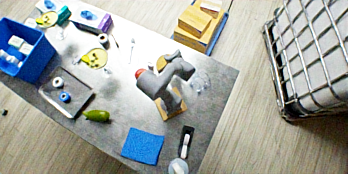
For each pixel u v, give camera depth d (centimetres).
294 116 180.1
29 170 167.1
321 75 133.1
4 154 170.7
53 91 100.7
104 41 106.2
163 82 51.5
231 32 222.9
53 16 98.8
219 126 185.7
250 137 182.5
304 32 150.3
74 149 175.6
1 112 176.2
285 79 183.4
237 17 230.8
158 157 90.7
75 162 171.6
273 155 176.9
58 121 95.4
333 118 189.7
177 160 75.7
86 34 113.3
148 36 113.4
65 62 106.8
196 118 97.3
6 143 174.5
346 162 173.6
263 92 198.4
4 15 230.4
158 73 105.4
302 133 184.2
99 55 90.7
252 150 178.4
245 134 183.4
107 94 100.8
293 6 162.3
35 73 99.3
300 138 182.5
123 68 106.0
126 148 89.8
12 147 173.5
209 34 177.7
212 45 198.2
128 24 116.1
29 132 179.4
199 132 95.0
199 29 163.7
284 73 184.4
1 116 183.7
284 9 177.1
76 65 106.2
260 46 217.4
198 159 90.7
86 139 92.8
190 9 170.9
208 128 95.7
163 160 90.3
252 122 187.5
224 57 211.4
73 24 114.2
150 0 237.2
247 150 178.4
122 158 90.2
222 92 102.3
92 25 107.8
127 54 109.1
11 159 169.5
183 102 98.3
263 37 220.6
